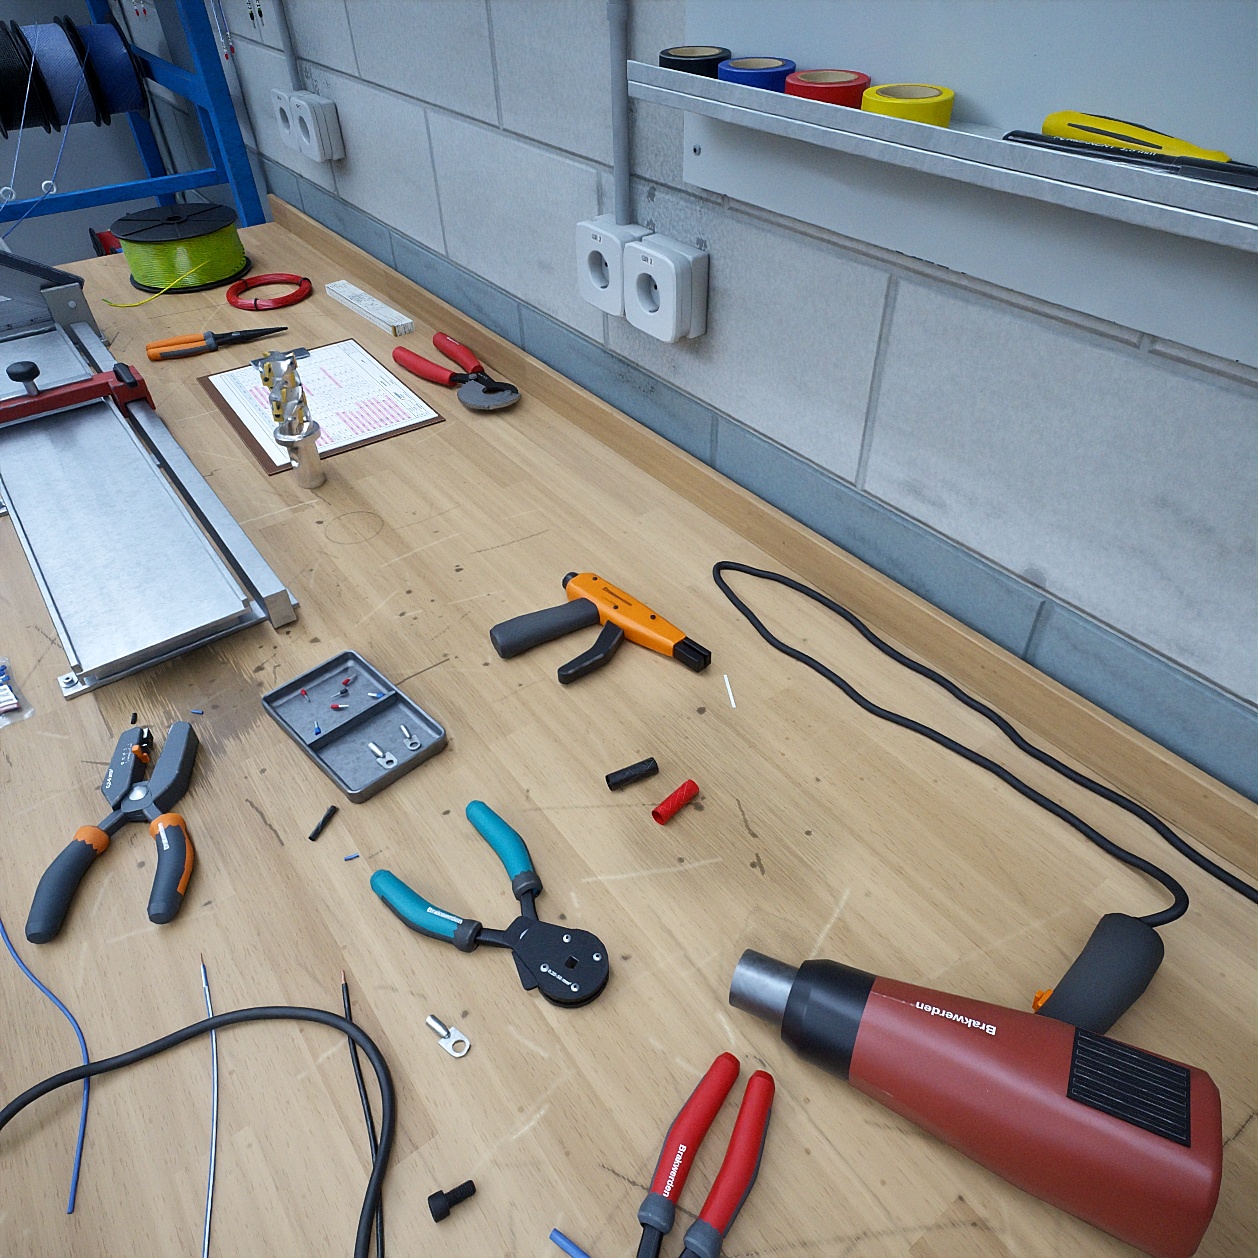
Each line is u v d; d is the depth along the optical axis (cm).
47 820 69.2
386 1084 53.0
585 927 61.2
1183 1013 56.0
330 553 94.9
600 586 85.3
